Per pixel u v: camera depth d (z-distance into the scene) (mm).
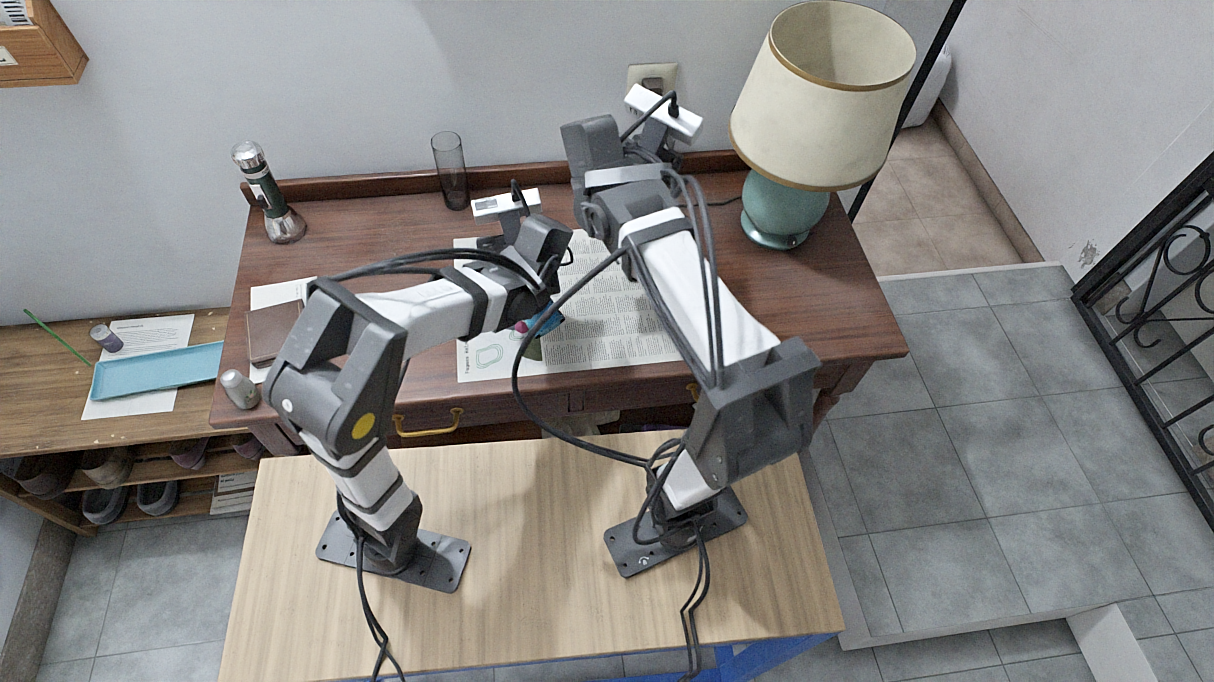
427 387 1011
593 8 1006
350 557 882
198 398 1321
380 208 1208
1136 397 1735
